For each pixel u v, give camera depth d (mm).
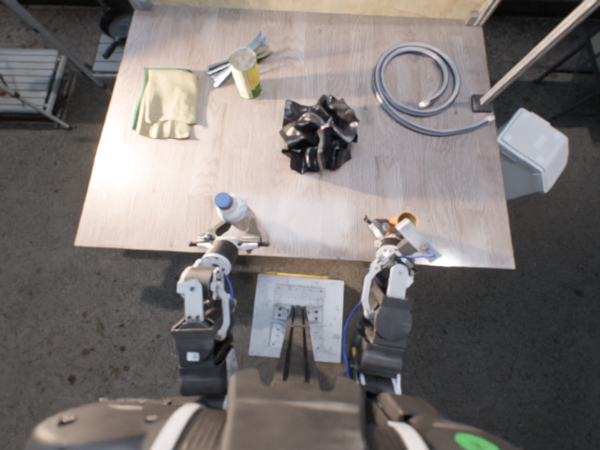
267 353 819
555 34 465
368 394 344
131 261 1352
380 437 170
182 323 346
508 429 1186
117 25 1203
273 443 148
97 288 1320
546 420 1195
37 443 139
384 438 169
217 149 637
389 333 338
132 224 592
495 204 608
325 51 706
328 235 589
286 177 621
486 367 1245
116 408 182
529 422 1193
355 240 586
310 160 588
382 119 659
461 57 704
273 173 623
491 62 1656
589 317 1301
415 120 659
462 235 590
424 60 701
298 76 687
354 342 377
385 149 639
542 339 1276
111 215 596
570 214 1422
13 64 1423
